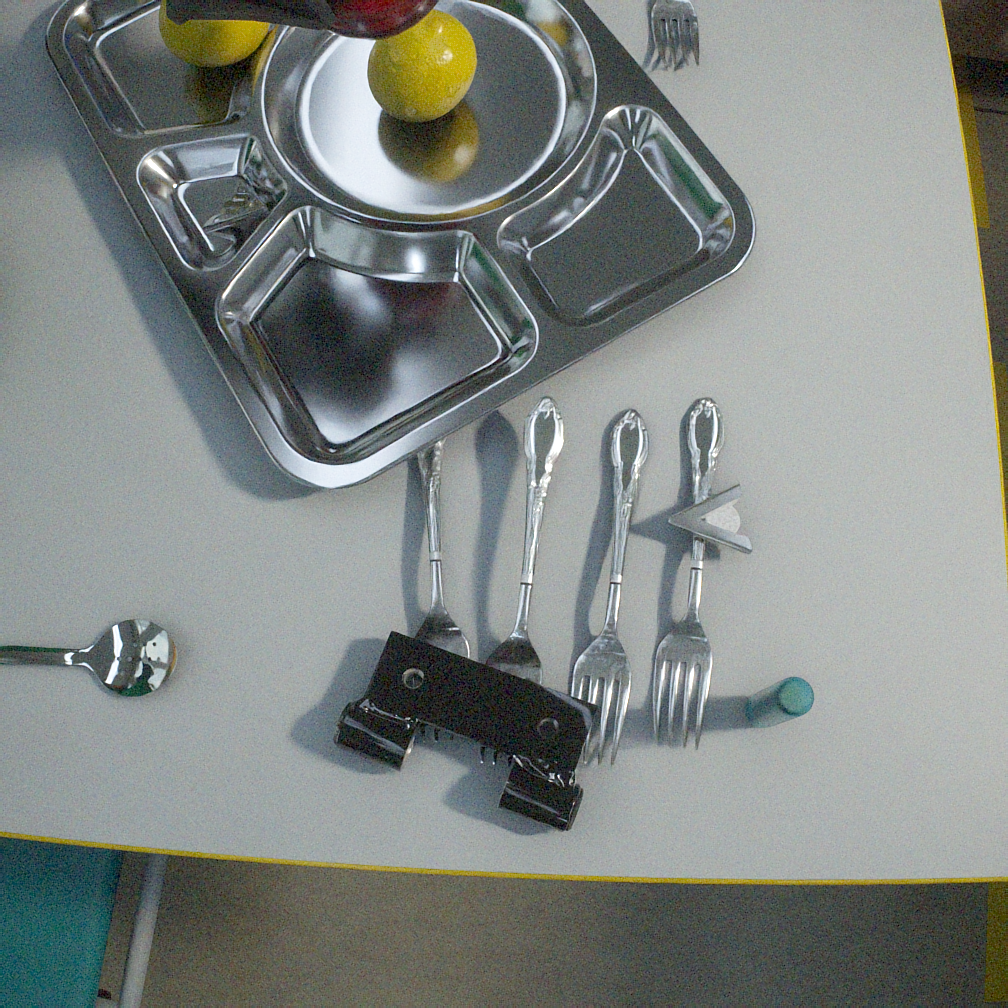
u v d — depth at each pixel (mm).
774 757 572
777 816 564
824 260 645
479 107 668
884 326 634
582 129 642
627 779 569
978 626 589
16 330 635
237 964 1234
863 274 643
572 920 1248
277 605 593
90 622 590
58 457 615
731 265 615
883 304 638
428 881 1260
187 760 572
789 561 598
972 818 562
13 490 610
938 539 601
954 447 615
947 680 581
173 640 588
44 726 576
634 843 561
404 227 623
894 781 568
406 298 631
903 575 596
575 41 663
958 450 615
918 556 599
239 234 644
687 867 557
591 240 642
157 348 631
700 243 640
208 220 643
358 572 597
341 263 637
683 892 1255
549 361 599
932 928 1240
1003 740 572
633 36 687
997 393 1412
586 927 1246
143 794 567
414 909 1252
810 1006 1219
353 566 598
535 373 598
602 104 645
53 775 569
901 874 555
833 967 1231
